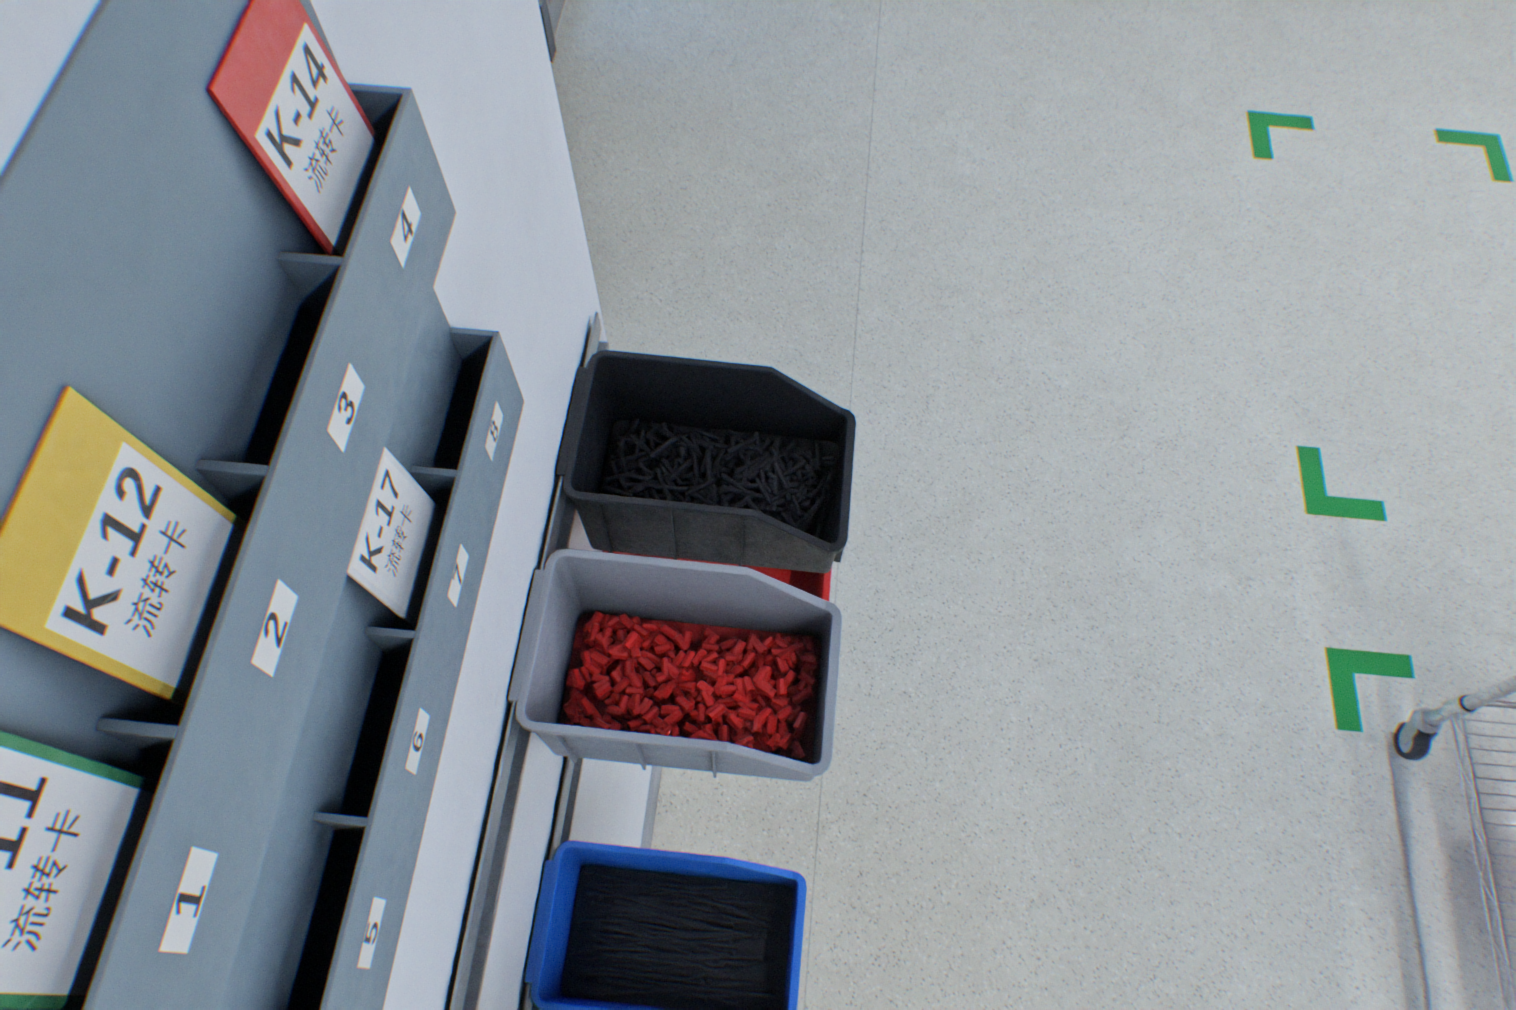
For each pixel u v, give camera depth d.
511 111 0.615
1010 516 2.051
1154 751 1.852
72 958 0.266
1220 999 1.674
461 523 0.511
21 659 0.254
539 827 0.891
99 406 0.274
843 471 0.886
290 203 0.350
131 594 0.283
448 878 0.640
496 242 0.613
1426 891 1.756
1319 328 2.276
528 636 0.754
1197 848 1.779
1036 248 2.353
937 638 1.935
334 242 0.376
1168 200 2.428
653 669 0.855
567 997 0.970
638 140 2.466
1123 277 2.323
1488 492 2.105
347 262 0.358
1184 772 1.836
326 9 0.380
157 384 0.298
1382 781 1.838
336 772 0.451
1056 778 1.826
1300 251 2.372
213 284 0.321
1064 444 2.127
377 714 0.492
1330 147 2.520
